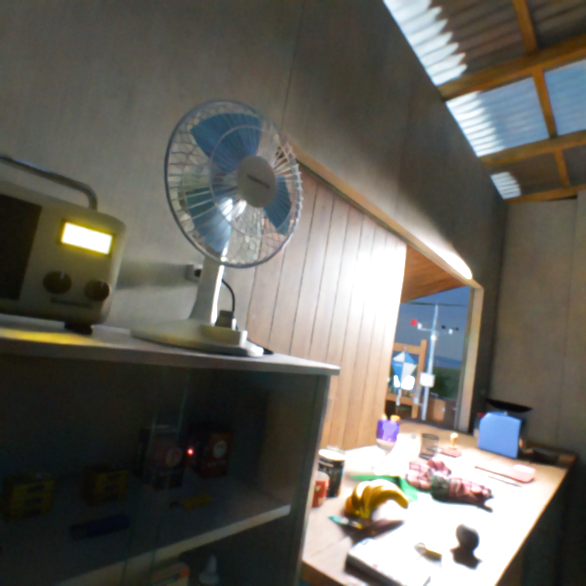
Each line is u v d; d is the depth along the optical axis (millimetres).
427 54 1999
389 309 1994
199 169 722
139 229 858
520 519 1298
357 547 892
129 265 845
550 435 2865
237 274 1080
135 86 833
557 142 2482
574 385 2838
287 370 689
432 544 980
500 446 2238
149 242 878
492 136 2631
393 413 7568
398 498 1121
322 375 825
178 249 935
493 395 3137
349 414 1754
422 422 2925
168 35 885
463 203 2486
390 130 1702
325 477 1165
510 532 1178
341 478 1227
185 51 920
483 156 2745
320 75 1312
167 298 920
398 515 1163
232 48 1025
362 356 1813
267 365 650
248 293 1115
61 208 509
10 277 469
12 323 509
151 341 623
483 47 1937
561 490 2289
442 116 2149
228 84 1021
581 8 1702
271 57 1135
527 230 3222
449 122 2234
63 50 726
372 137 1589
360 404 1824
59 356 410
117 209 819
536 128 2496
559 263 3042
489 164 2730
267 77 1127
